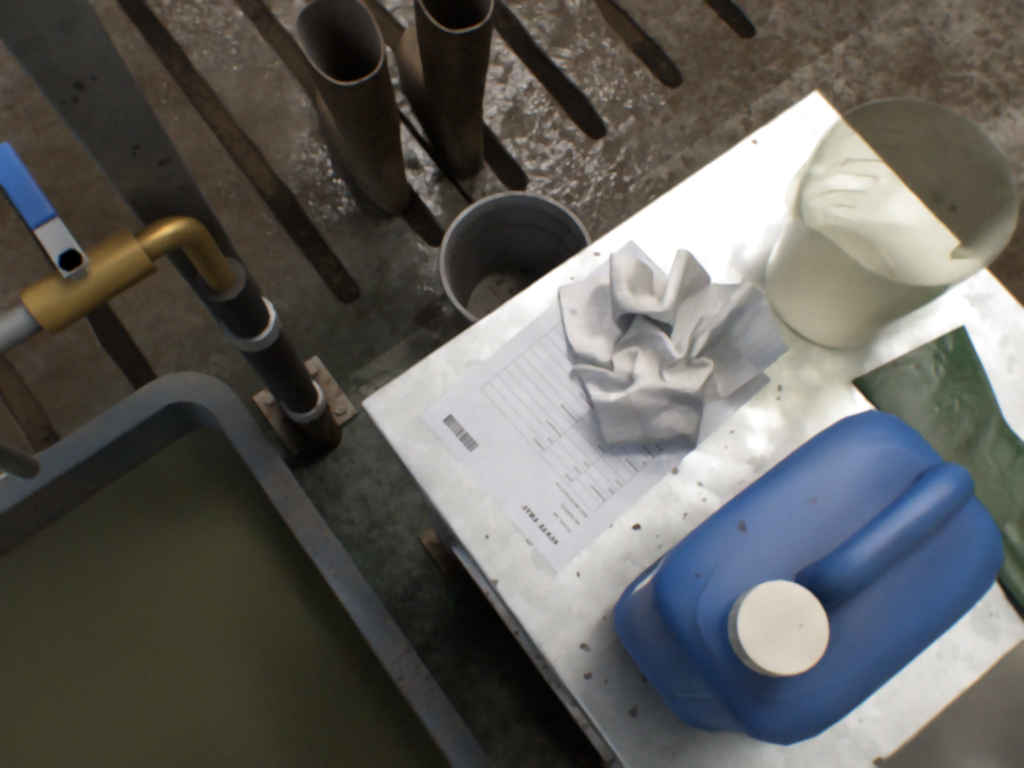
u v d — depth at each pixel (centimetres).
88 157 169.3
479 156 165.7
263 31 178.2
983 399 81.4
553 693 145.0
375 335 160.8
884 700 74.6
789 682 51.0
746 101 175.0
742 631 47.4
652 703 74.2
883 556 48.9
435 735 127.0
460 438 79.9
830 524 53.6
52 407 156.2
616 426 77.4
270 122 172.0
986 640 76.0
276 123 171.9
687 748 73.3
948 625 53.3
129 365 159.3
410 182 169.1
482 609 148.3
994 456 79.9
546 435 80.1
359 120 140.0
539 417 80.5
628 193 169.2
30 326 81.3
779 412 81.1
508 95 174.5
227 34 177.0
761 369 78.9
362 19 137.3
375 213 167.2
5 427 155.2
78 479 139.8
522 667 146.0
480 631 147.4
